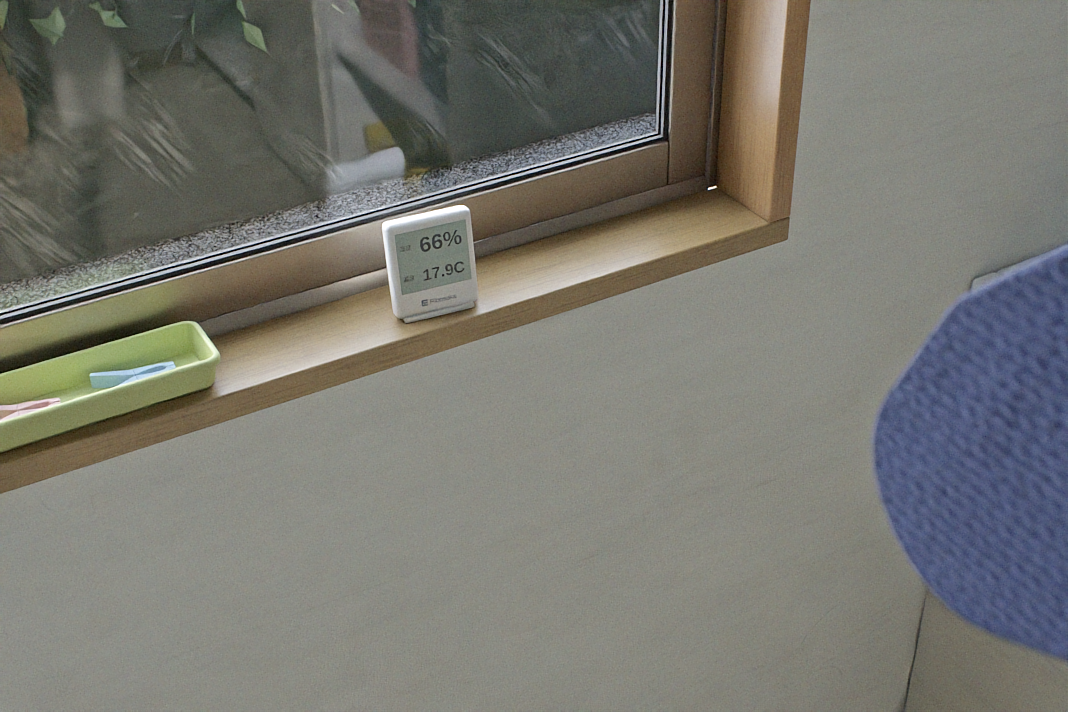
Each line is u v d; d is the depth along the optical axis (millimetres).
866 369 1522
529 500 1362
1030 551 216
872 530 1675
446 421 1262
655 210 1348
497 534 1363
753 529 1559
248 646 1274
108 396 1072
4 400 1098
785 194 1318
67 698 1201
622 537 1456
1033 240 1559
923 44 1330
